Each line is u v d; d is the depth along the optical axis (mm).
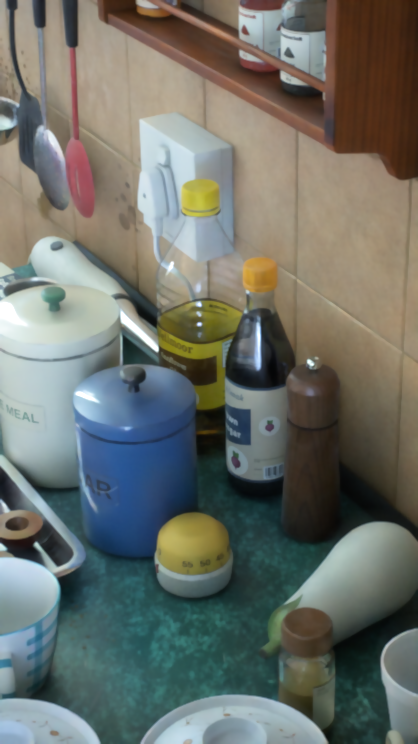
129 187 1735
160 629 1280
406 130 1200
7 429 1460
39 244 1839
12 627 1252
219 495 1452
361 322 1370
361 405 1406
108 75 1712
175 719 1105
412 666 1135
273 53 1297
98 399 1329
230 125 1488
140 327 1663
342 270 1373
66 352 1390
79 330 1403
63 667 1240
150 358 1690
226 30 1418
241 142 1477
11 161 2066
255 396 1388
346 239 1353
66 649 1259
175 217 1539
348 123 1167
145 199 1536
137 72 1643
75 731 1094
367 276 1338
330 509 1370
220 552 1305
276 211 1452
